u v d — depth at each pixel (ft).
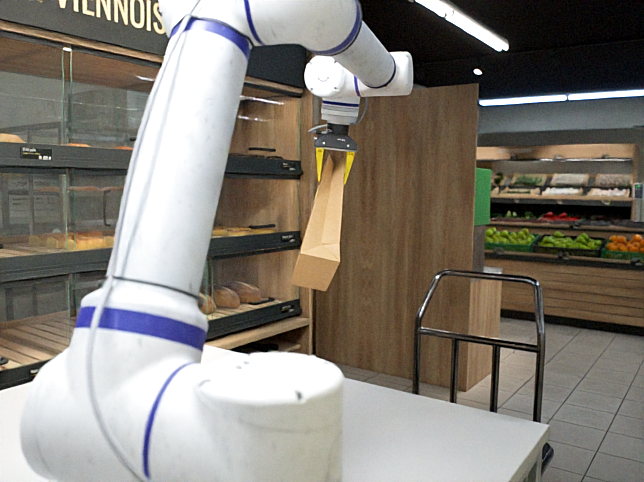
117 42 5.531
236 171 7.030
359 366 13.677
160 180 2.365
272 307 7.828
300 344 8.373
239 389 1.847
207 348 5.731
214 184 2.502
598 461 9.041
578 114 34.479
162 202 2.335
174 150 2.410
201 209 2.418
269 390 1.842
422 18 18.340
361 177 13.277
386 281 13.087
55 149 5.176
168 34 2.844
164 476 1.901
